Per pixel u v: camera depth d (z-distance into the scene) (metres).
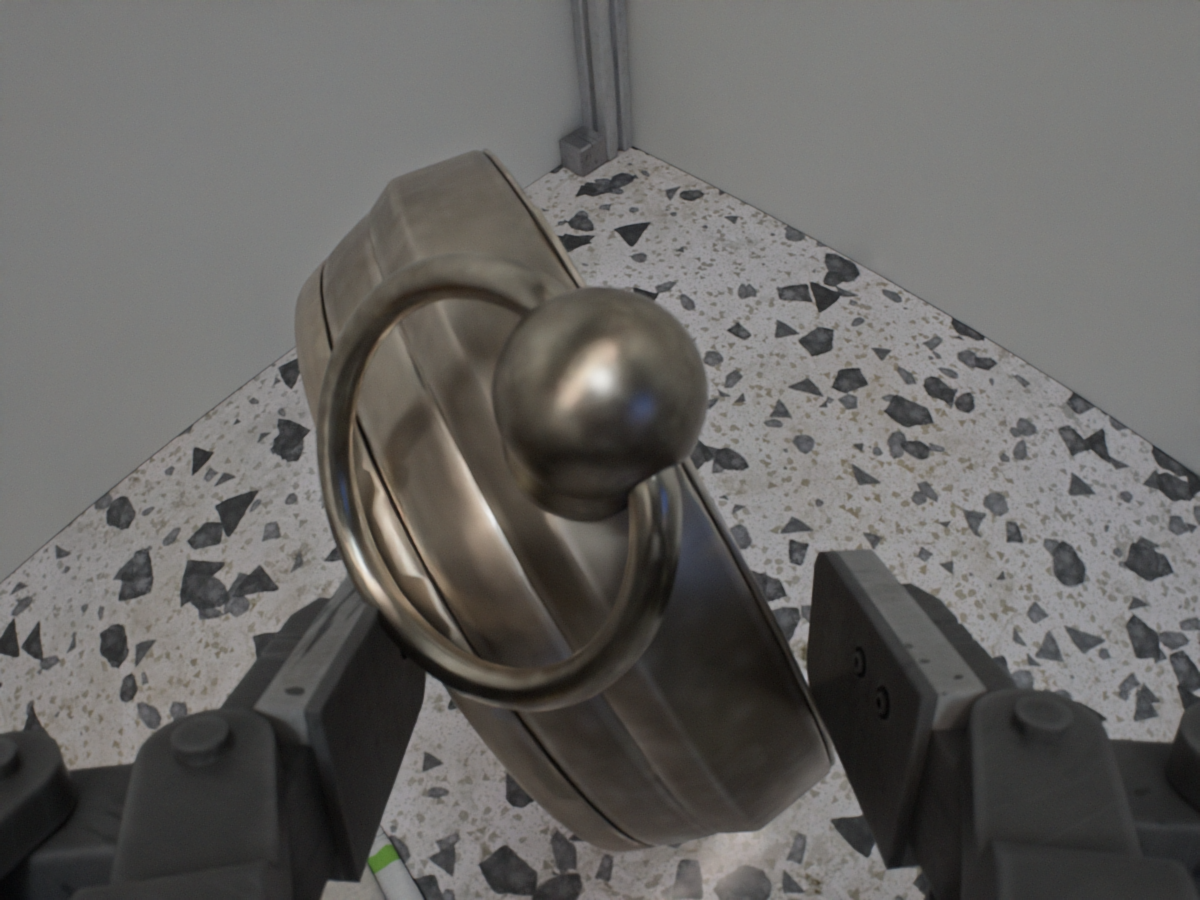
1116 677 0.352
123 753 0.371
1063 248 0.398
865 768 0.078
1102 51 0.308
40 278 0.359
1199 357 0.367
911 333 0.492
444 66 0.479
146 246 0.399
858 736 0.081
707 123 0.549
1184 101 0.291
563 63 0.554
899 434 0.449
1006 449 0.436
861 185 0.483
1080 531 0.401
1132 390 0.418
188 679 0.394
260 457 0.476
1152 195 0.335
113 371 0.427
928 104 0.405
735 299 0.520
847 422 0.457
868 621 0.079
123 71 0.331
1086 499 0.412
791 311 0.511
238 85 0.384
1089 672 0.356
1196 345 0.364
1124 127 0.324
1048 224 0.396
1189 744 0.051
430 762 0.363
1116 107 0.321
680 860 0.329
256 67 0.386
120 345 0.421
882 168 0.461
